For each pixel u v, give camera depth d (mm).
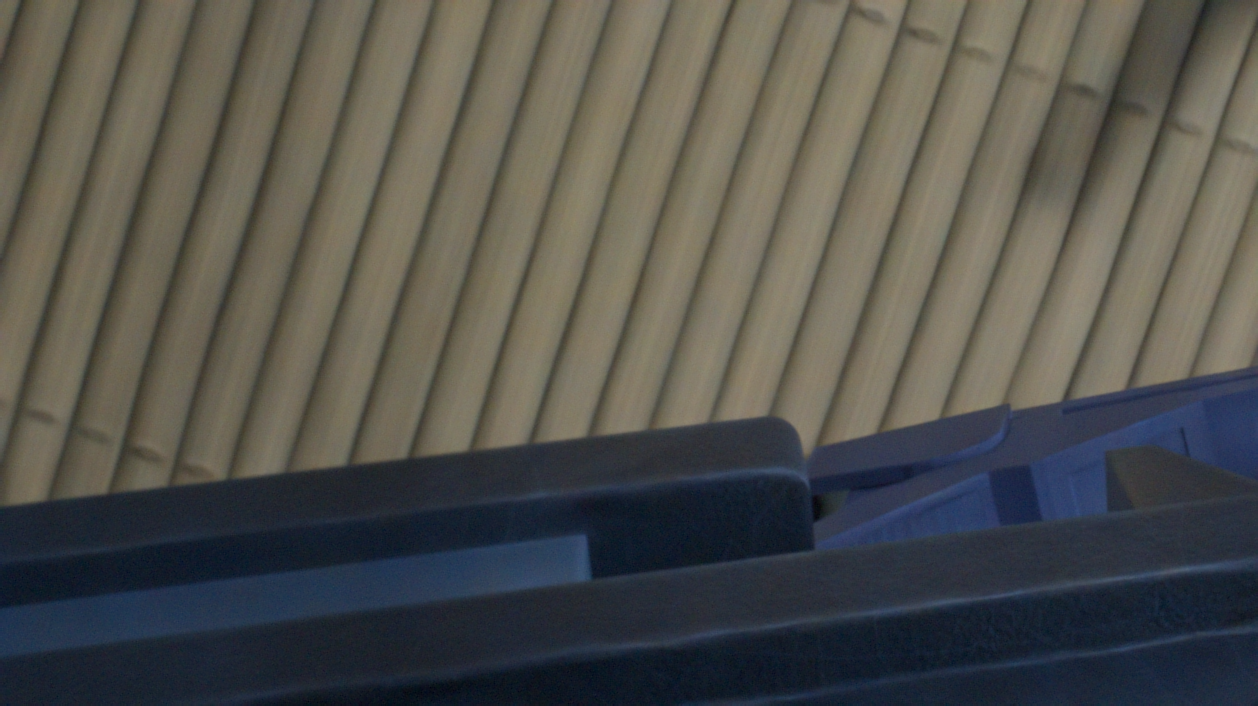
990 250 271
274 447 274
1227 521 114
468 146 270
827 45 268
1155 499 174
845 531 235
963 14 267
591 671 104
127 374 273
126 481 275
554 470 121
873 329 272
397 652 104
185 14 268
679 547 121
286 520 117
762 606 107
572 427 274
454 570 116
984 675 107
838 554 111
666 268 271
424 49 268
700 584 109
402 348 273
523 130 269
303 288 272
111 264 271
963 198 270
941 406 274
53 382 273
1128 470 180
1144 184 270
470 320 272
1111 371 273
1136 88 268
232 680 102
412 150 270
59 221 271
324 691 101
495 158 270
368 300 272
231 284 272
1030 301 272
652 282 272
